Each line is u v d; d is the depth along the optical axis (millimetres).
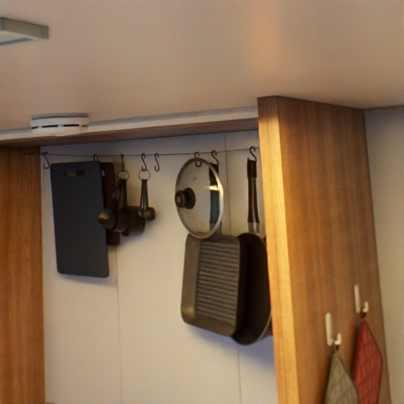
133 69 828
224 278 1804
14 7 488
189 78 942
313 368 1241
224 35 637
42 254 2243
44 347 2197
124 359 2039
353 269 1510
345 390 1324
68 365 2145
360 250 1571
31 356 2146
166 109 1440
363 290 1553
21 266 2157
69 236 2112
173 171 2019
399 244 1660
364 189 1659
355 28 636
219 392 1867
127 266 2068
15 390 2072
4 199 2130
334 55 799
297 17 573
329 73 967
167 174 2029
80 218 2079
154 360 1984
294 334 1186
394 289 1655
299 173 1300
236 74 925
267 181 1240
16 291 2126
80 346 2129
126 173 2107
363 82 1110
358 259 1549
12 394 2060
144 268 2036
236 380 1845
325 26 619
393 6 550
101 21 549
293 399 1172
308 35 660
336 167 1495
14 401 2064
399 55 826
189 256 1919
